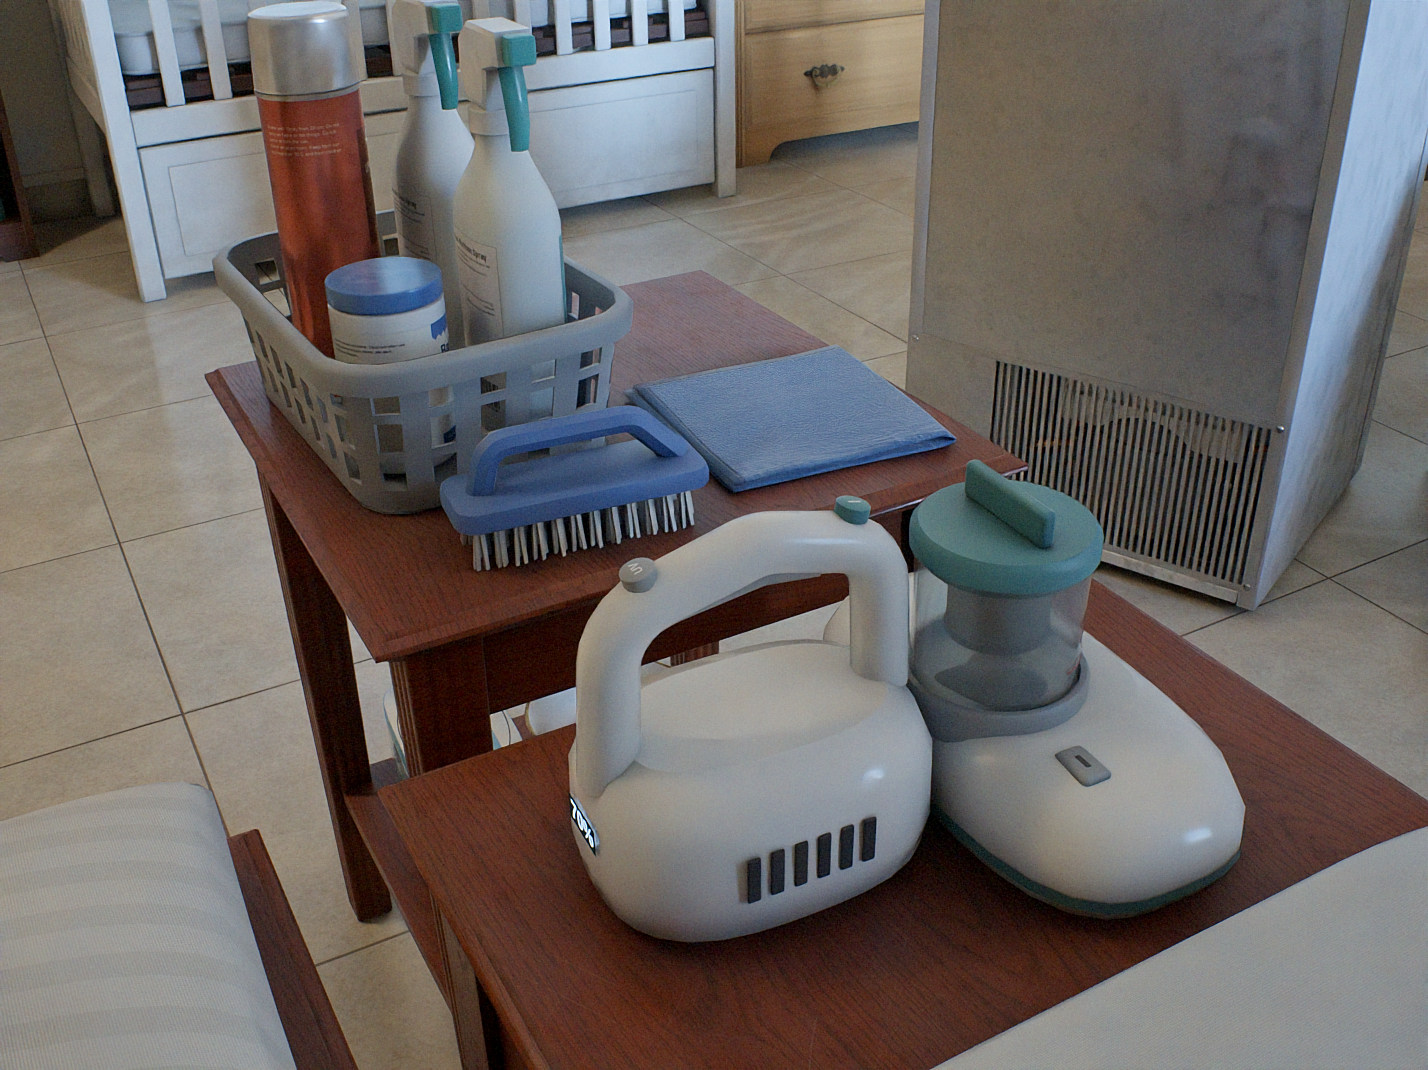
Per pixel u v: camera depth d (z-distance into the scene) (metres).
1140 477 1.660
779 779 0.583
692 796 0.575
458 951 0.735
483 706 0.786
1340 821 0.672
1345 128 1.367
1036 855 0.609
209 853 0.577
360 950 1.227
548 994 0.589
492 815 0.688
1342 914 0.549
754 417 0.919
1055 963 0.599
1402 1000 0.502
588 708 0.572
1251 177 1.442
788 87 3.352
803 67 3.348
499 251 0.819
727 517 0.820
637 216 3.063
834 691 0.627
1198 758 0.632
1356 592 1.702
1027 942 0.610
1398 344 2.381
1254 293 1.490
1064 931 0.615
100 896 0.511
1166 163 1.491
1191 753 0.634
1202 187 1.478
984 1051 0.508
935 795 0.659
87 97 2.739
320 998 0.594
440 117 0.913
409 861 1.108
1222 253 1.494
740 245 2.879
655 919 0.591
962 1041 0.564
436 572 0.772
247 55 2.592
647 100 2.984
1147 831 0.600
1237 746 0.724
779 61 3.310
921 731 0.622
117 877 0.526
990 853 0.629
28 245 2.896
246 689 1.567
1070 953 0.604
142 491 1.986
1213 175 1.466
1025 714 0.640
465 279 0.861
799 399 0.942
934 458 0.881
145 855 0.547
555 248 0.831
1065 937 0.612
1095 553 0.620
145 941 0.493
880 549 0.598
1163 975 0.531
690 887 0.579
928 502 0.655
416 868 1.101
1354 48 1.332
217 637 1.659
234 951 0.519
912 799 0.614
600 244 2.900
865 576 0.603
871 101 3.482
